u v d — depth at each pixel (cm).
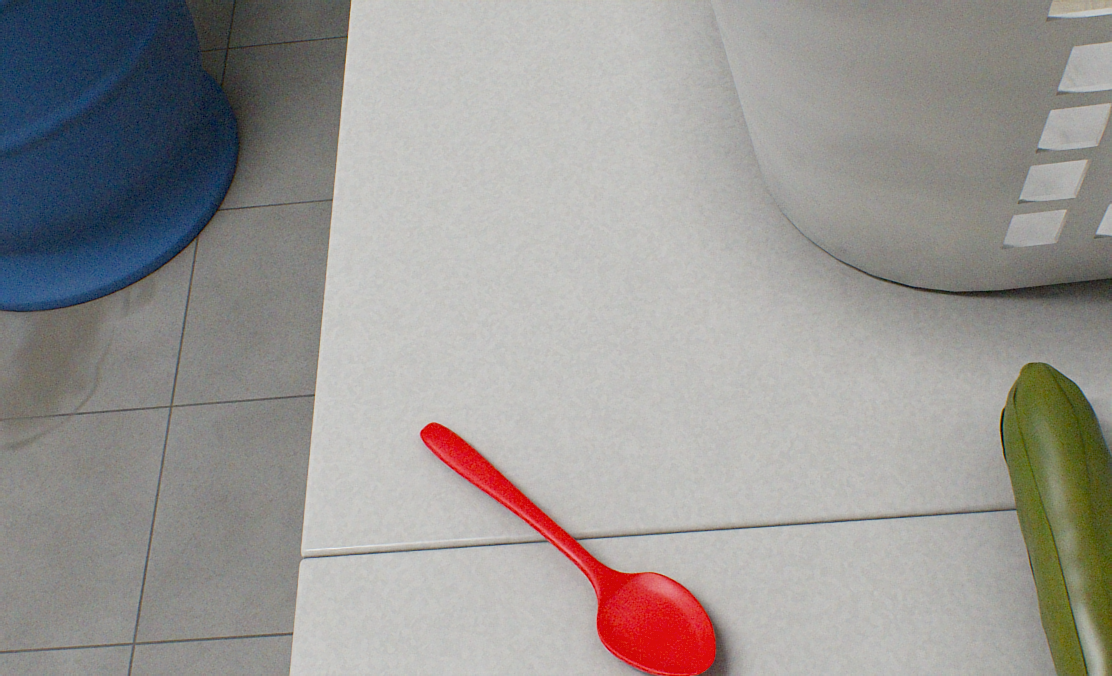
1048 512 48.9
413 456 57.1
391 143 66.7
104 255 181.1
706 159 63.9
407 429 57.9
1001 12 41.4
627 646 50.9
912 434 55.0
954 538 52.4
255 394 172.5
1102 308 57.2
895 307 58.4
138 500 166.1
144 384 175.3
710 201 62.6
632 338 59.0
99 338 180.1
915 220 53.2
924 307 58.2
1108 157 49.1
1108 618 46.6
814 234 59.3
